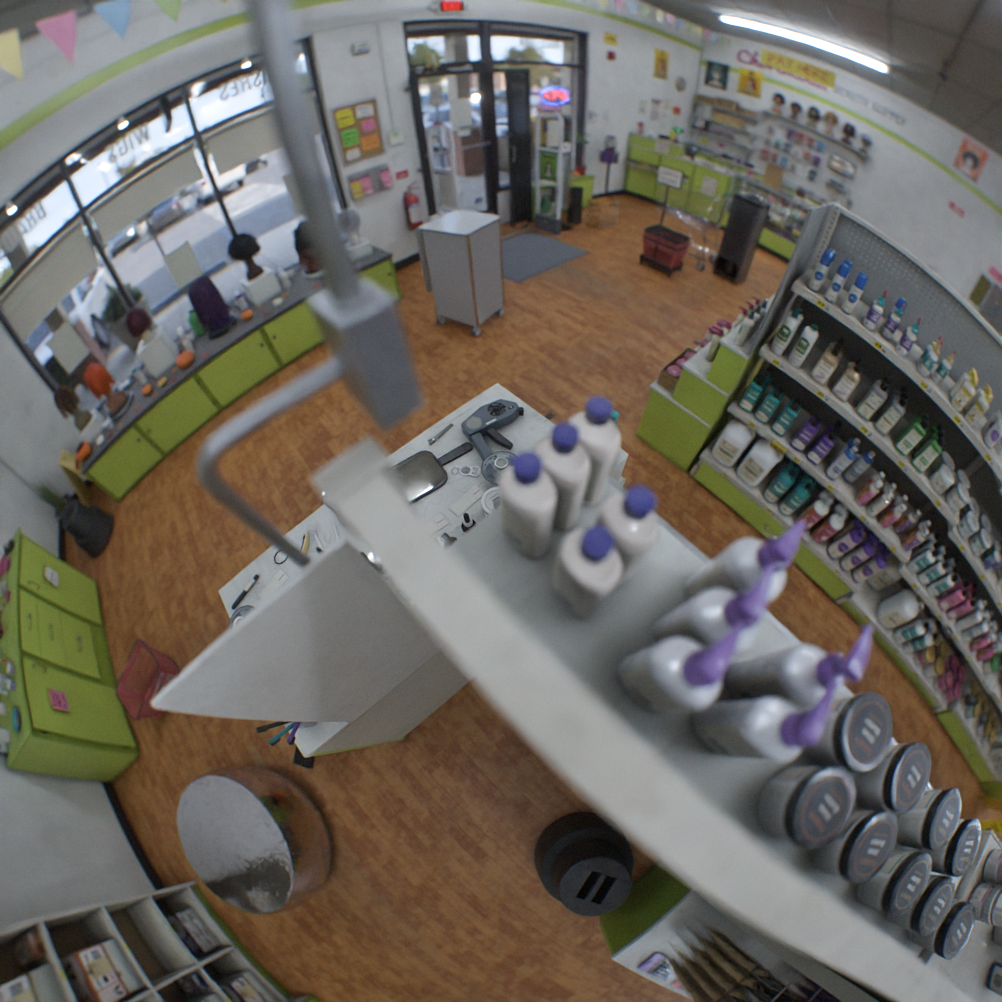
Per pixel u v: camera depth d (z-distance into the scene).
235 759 1.462
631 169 4.548
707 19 1.949
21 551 1.143
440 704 1.545
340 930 1.027
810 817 0.249
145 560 2.039
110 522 2.161
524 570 0.498
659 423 2.142
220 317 2.387
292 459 2.395
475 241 2.292
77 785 0.902
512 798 1.427
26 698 0.716
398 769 1.494
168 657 1.706
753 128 3.745
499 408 1.241
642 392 2.573
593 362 2.739
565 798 1.417
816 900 0.107
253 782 1.165
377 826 1.352
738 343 1.461
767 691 0.332
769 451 1.687
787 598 1.804
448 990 0.858
